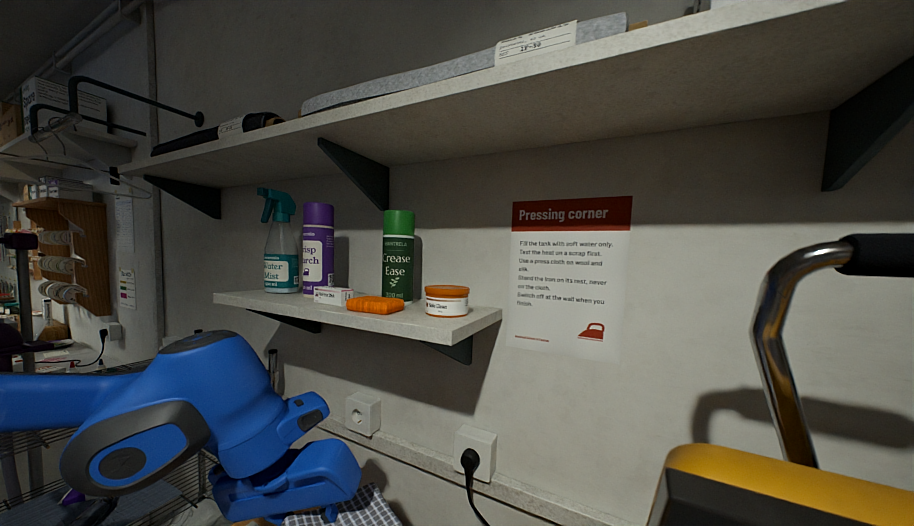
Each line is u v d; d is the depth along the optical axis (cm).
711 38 28.4
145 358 143.0
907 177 37.9
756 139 44.0
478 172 63.5
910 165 37.8
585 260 54.9
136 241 141.1
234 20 98.9
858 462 41.0
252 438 35.9
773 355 26.6
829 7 24.6
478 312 56.3
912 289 38.2
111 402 30.9
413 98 42.4
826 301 41.6
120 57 139.2
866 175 39.4
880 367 39.7
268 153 66.3
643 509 52.8
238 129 65.2
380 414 78.6
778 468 20.0
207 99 108.3
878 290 39.4
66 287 158.0
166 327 131.6
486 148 58.7
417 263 71.4
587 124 47.0
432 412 71.6
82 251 149.6
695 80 34.9
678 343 49.4
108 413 29.9
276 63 90.6
